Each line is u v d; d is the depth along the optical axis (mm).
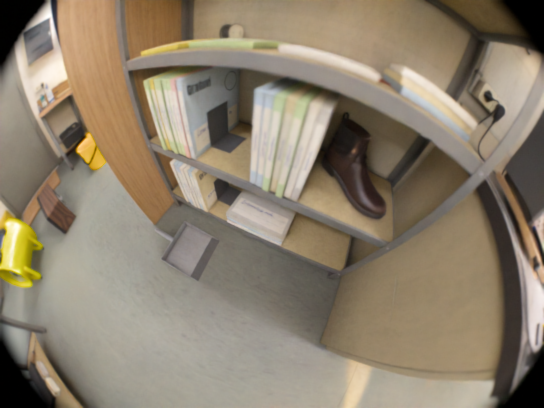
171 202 923
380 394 406
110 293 557
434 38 179
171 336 537
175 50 269
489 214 156
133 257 708
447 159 336
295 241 790
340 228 480
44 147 646
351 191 499
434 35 172
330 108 268
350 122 470
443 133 178
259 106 304
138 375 352
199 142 505
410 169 535
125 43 237
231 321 640
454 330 136
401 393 378
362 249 740
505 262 90
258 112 316
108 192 897
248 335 613
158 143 561
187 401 344
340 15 264
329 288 786
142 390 303
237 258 822
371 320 406
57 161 893
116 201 872
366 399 400
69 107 791
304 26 329
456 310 159
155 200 783
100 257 645
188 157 529
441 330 165
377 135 513
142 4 174
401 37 237
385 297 409
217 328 609
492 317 73
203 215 931
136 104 409
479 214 189
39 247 433
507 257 89
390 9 183
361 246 765
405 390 386
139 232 796
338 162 513
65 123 832
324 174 567
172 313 604
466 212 230
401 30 220
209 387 423
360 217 483
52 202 504
